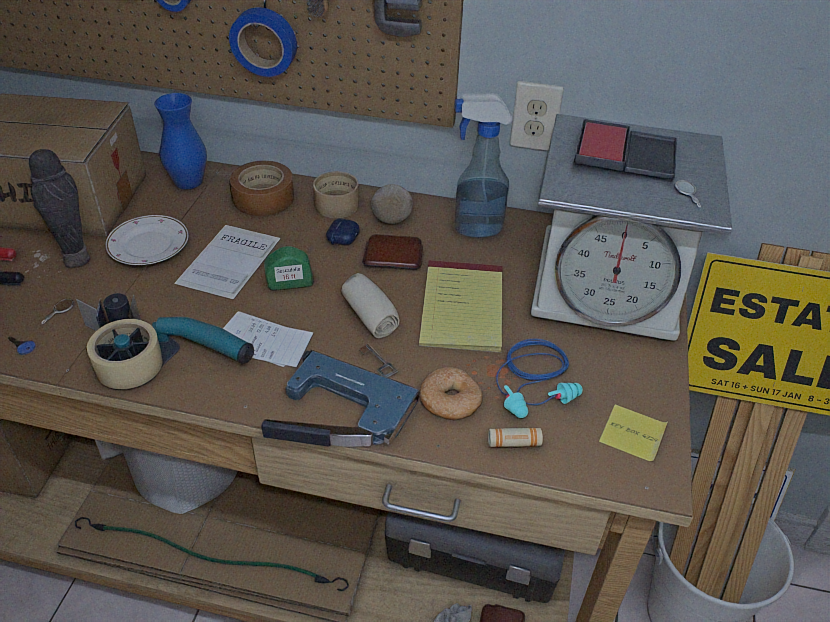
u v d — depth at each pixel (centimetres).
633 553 114.4
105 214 138.6
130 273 133.1
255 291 130.5
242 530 169.6
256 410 112.0
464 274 134.0
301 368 114.4
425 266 136.2
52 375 115.9
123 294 120.7
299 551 166.3
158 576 163.1
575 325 126.3
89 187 133.1
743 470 158.2
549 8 123.9
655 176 114.1
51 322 124.0
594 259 118.6
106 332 115.7
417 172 150.0
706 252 146.9
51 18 143.1
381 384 112.5
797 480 181.9
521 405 110.6
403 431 109.8
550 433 110.2
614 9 121.7
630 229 115.3
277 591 159.6
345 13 129.7
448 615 156.2
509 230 144.3
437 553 159.2
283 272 128.2
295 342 121.8
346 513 173.3
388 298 124.8
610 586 121.6
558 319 125.1
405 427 110.4
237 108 149.7
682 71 125.6
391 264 135.0
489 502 110.9
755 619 181.1
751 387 150.9
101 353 114.4
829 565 191.5
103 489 176.3
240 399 113.4
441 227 144.5
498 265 136.9
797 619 181.2
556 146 119.7
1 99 143.7
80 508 172.6
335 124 147.1
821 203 135.0
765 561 167.9
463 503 112.5
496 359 120.4
